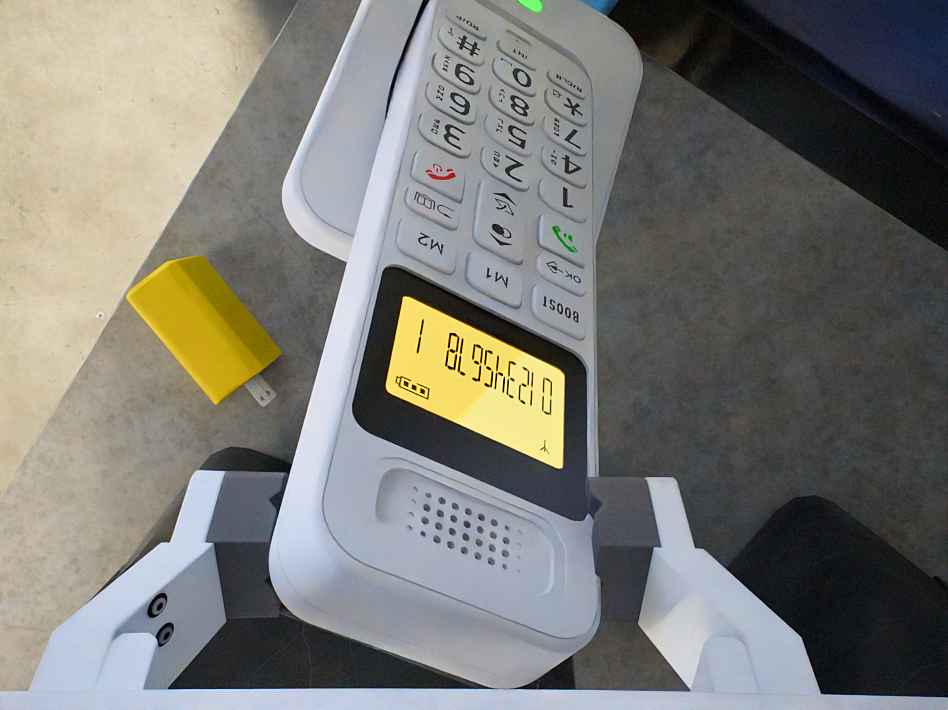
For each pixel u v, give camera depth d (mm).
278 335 557
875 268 556
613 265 554
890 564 488
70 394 560
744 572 548
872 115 1312
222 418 563
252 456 543
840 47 1152
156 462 566
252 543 149
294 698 118
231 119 540
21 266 1345
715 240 552
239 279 552
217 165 543
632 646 586
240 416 563
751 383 564
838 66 1214
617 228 551
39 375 1366
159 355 558
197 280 504
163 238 548
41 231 1339
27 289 1350
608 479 163
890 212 1349
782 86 1323
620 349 560
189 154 1326
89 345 1361
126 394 561
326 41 535
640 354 561
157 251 549
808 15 1119
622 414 566
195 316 495
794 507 553
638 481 162
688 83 540
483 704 118
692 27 1311
